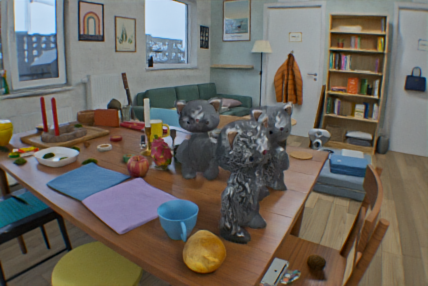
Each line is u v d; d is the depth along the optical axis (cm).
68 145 114.3
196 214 51.9
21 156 99.0
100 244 92.3
